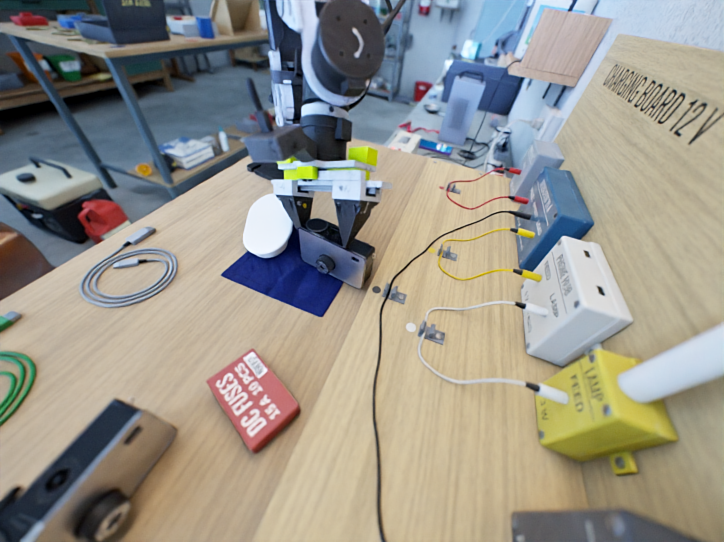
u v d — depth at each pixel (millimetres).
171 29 1508
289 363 301
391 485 227
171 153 1691
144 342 299
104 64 2832
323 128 306
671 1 412
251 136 253
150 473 224
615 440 209
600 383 213
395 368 298
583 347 288
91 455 178
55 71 2584
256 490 224
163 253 387
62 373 268
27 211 1392
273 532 200
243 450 241
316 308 354
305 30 254
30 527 153
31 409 245
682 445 181
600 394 209
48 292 328
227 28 1688
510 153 1103
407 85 4272
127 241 391
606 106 420
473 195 593
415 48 3931
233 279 372
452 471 238
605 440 214
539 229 407
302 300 360
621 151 347
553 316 297
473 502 225
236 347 306
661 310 226
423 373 298
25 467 218
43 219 1387
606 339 272
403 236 463
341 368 291
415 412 269
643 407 196
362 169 301
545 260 356
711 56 259
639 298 250
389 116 3605
